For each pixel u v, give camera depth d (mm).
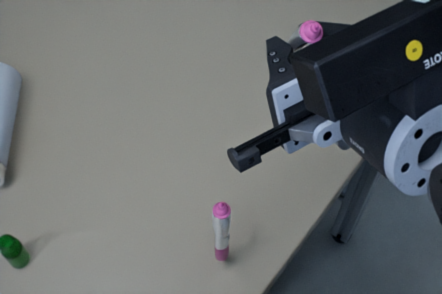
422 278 1417
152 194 727
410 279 1416
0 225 709
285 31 823
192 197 726
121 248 700
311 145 754
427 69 330
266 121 767
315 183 734
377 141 371
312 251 1444
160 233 708
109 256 696
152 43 813
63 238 704
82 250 698
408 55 323
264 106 776
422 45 325
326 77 310
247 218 716
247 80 791
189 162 744
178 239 705
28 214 715
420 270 1425
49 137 756
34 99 778
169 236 706
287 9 838
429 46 327
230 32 821
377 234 1461
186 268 691
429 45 326
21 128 761
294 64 326
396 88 326
